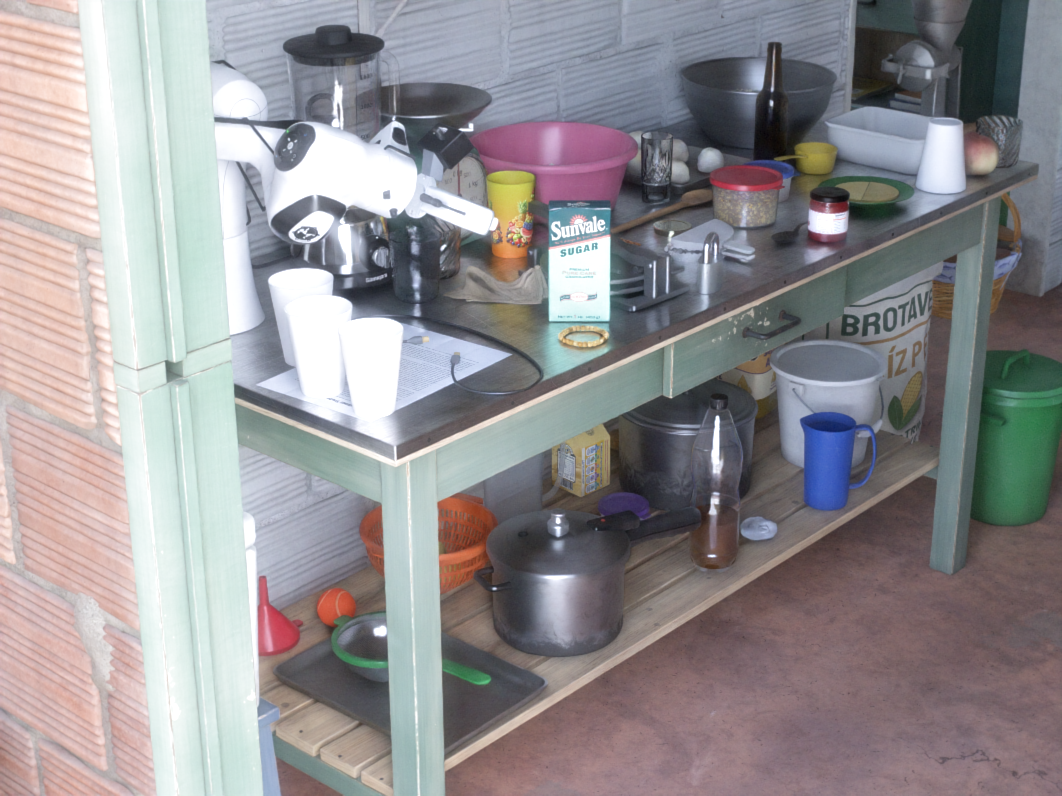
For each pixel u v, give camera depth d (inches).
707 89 139.67
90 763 85.09
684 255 117.93
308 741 110.59
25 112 72.27
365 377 94.34
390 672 102.28
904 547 154.02
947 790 122.51
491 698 114.66
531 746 127.47
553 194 123.30
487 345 104.89
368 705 114.00
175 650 77.66
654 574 129.36
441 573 123.69
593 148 131.40
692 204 128.39
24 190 73.90
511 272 116.30
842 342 147.81
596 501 139.90
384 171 96.67
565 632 118.19
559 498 140.80
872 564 151.34
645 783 123.43
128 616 78.57
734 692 133.63
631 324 107.82
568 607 117.48
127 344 72.12
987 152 133.67
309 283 102.95
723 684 134.63
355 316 109.27
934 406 180.79
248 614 80.37
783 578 149.18
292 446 102.64
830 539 155.38
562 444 140.35
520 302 111.13
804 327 121.17
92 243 72.28
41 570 82.41
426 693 102.03
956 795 122.00
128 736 81.52
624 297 112.01
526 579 116.77
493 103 132.62
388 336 96.32
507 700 114.44
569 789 122.82
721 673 136.01
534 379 100.26
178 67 69.93
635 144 126.58
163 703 78.43
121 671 80.28
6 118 73.36
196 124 71.28
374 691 115.47
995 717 130.44
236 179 104.06
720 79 148.70
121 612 78.88
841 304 123.98
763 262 117.81
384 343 93.54
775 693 133.46
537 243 121.53
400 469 96.43
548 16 134.57
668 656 138.26
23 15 70.66
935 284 200.76
